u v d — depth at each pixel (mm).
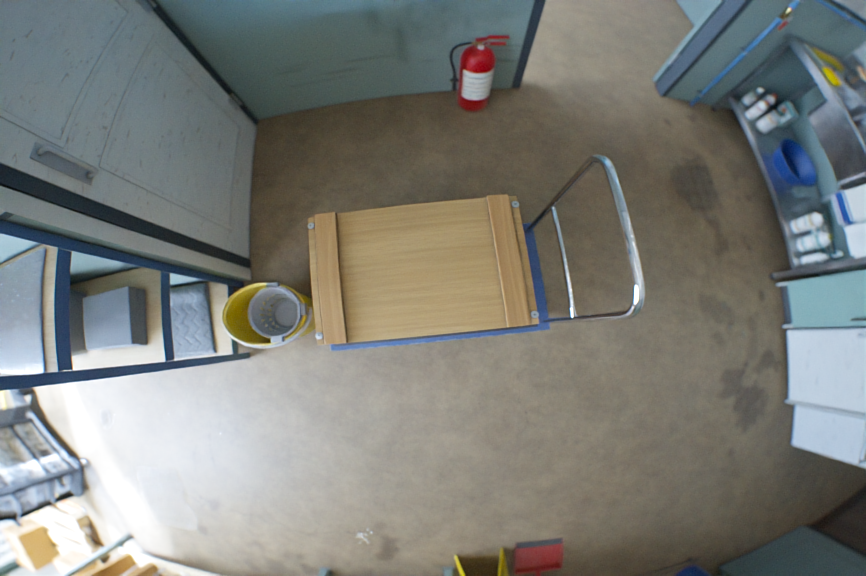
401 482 1444
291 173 1571
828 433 1142
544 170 1568
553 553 1400
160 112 842
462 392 1481
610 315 763
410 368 1490
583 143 1583
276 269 1529
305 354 1495
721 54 1117
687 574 1302
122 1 461
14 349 522
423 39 1195
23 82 296
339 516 1426
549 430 1464
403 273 941
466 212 955
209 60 1043
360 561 1402
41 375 464
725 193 1564
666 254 1532
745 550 1367
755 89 1345
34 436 1211
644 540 1401
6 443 964
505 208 938
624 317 701
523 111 1599
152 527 1397
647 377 1482
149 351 940
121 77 612
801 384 1324
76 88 462
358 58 1272
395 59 1315
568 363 1490
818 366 1208
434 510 1431
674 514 1413
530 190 1558
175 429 1460
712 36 1006
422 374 1488
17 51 242
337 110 1602
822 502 1376
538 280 1354
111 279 962
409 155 1575
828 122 857
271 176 1570
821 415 1219
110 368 697
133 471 1431
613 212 1550
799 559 1039
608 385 1480
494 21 1097
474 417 1471
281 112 1586
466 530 1420
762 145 1389
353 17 1004
